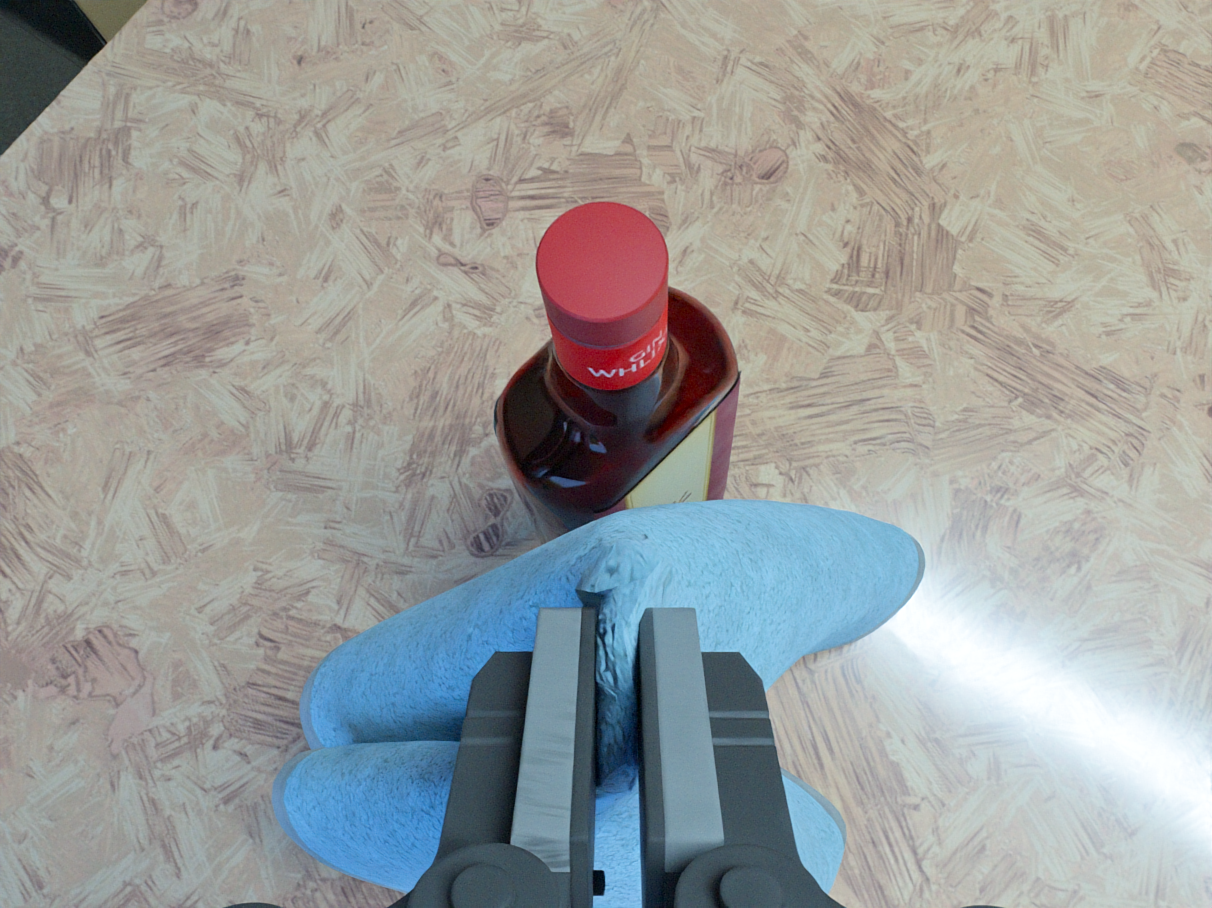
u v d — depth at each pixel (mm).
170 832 297
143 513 326
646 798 89
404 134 363
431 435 329
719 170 351
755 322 334
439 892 78
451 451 327
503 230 349
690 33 368
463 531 319
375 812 167
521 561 170
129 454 333
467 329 339
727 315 335
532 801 88
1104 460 313
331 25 378
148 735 306
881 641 301
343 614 313
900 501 313
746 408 325
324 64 374
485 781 96
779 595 172
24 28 1417
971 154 347
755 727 103
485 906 76
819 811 274
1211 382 319
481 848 82
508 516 319
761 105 358
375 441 329
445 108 365
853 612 230
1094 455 314
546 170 355
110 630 316
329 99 369
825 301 334
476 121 363
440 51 372
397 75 370
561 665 105
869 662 300
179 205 359
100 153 368
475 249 347
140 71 377
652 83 363
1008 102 352
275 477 327
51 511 328
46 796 302
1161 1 361
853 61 361
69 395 340
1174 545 305
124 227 358
